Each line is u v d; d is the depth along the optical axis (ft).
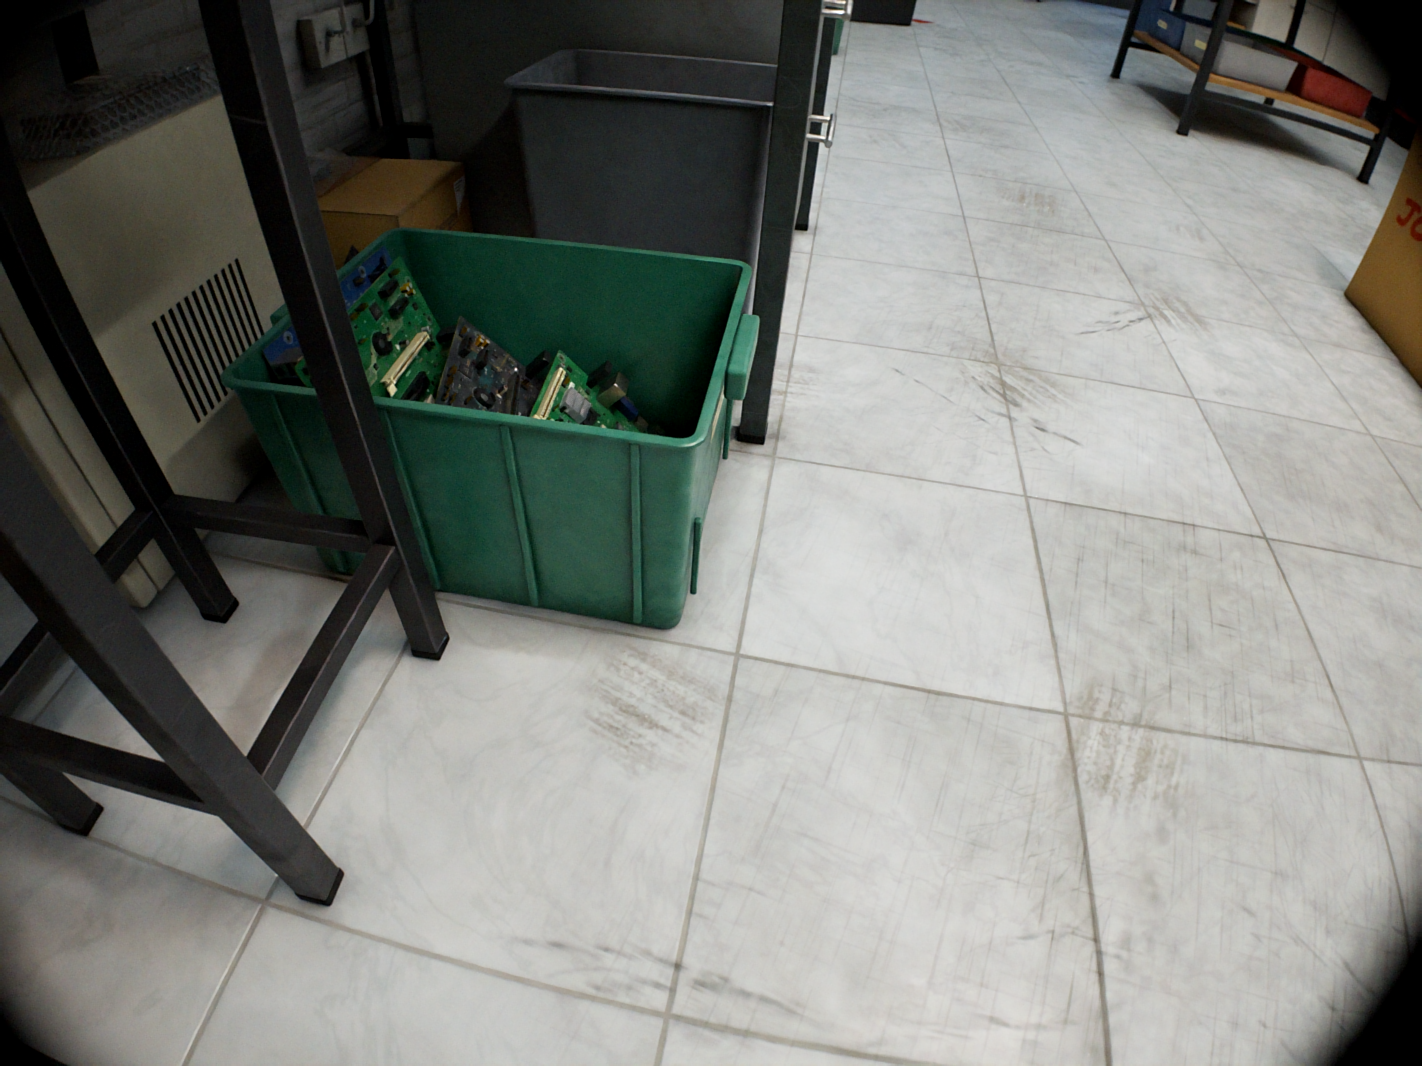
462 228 3.283
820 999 1.538
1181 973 1.560
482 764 1.914
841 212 4.770
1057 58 9.909
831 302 3.839
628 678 2.124
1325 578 2.510
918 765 1.956
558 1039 1.463
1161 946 1.608
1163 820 1.843
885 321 3.714
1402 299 3.838
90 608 0.896
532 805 1.840
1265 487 2.883
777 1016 1.512
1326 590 2.466
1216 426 3.186
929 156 5.791
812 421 3.067
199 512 1.856
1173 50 7.808
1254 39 7.564
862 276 4.081
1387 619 2.369
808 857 1.770
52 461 1.772
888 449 2.948
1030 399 3.256
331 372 1.446
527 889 1.690
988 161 5.808
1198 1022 1.477
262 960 1.529
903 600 2.375
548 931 1.624
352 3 3.980
